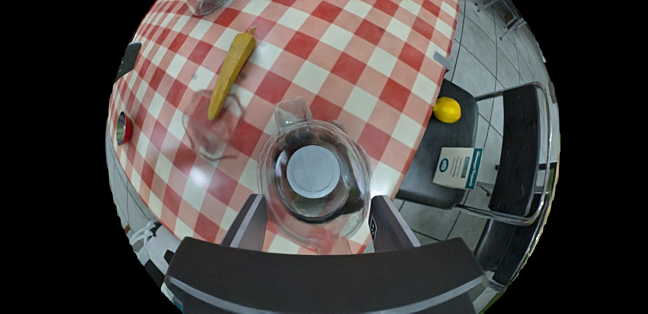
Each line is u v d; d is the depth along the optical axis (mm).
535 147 315
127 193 834
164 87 252
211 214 251
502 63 1240
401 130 288
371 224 115
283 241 261
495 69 1215
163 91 252
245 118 266
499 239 626
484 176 1128
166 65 254
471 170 468
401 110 290
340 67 285
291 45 280
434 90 299
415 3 311
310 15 286
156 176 242
